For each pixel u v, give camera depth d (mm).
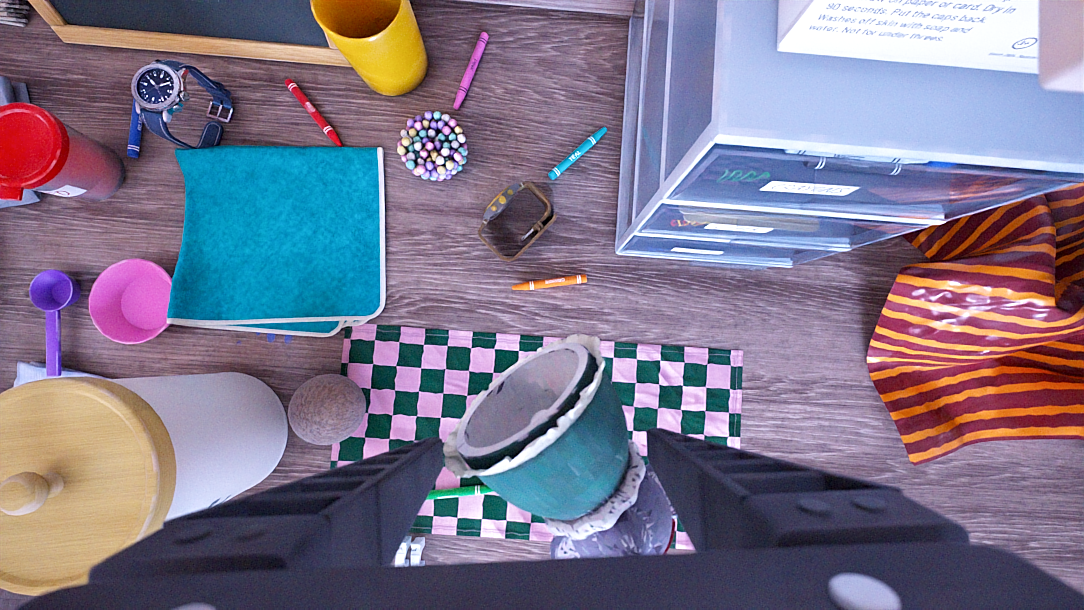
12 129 401
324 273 461
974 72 201
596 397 130
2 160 399
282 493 92
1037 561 472
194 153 444
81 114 474
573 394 124
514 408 167
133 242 467
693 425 470
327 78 484
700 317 478
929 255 483
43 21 479
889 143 198
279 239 462
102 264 464
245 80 481
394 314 469
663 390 471
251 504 85
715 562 52
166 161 473
